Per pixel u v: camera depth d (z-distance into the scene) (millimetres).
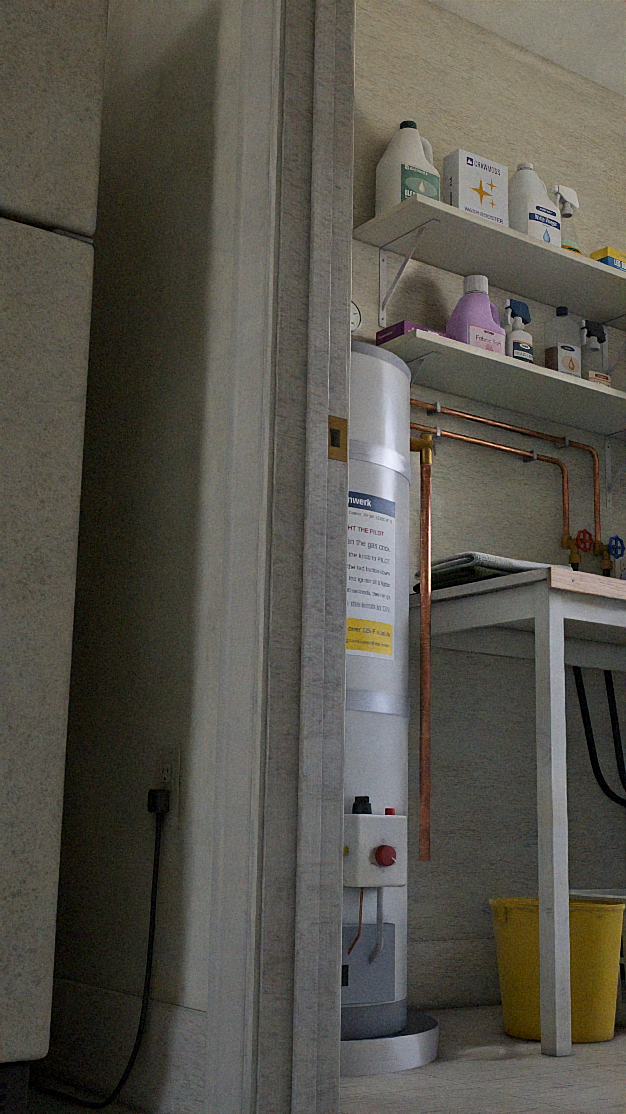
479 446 3372
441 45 3520
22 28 1840
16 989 1624
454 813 3136
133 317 2246
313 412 1855
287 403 1845
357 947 2257
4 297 1760
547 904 2450
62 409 1784
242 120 1984
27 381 1760
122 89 2413
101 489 2258
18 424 1743
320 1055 1712
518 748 3289
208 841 1827
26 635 1704
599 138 3852
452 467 3306
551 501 3496
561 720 2522
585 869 3360
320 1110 1699
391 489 2485
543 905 2458
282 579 1793
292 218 1902
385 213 3120
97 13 1917
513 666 3322
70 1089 1996
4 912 1630
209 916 1799
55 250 1816
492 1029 2708
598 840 3403
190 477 2008
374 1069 2179
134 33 2403
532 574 2585
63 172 1842
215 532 1925
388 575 2443
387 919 2325
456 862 3116
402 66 3422
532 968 2576
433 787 3110
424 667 2572
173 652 1978
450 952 3040
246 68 1999
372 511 2434
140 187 2293
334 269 1933
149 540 2089
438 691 3165
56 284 1809
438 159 3447
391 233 3194
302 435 1851
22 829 1660
